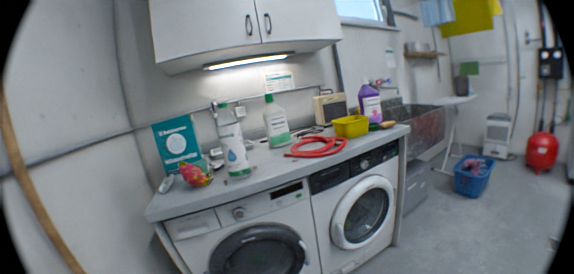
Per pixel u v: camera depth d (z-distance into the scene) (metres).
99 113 0.607
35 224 0.211
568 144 0.927
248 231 0.680
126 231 0.594
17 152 0.180
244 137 1.209
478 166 1.281
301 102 1.340
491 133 1.633
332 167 0.810
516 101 1.449
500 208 1.006
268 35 0.847
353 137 0.867
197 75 1.053
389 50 1.606
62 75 0.380
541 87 1.122
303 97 1.340
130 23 0.819
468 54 1.898
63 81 0.386
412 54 1.625
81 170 0.432
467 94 1.610
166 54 0.690
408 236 1.182
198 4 0.695
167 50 0.688
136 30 0.845
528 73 1.225
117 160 0.699
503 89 1.577
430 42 1.901
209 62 0.971
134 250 0.593
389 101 1.673
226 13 0.752
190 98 1.060
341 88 1.404
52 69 0.333
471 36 1.760
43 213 0.213
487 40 1.576
